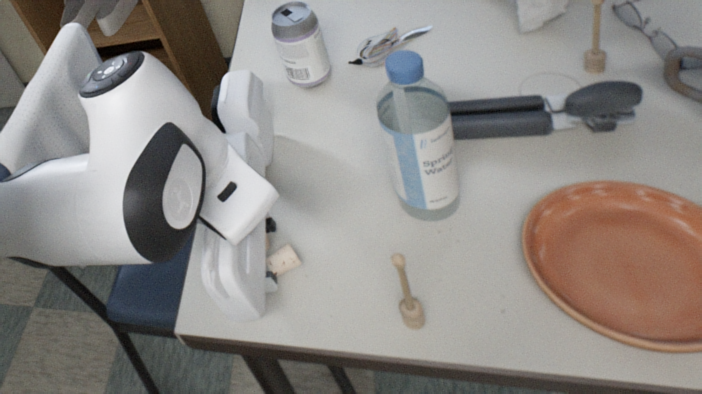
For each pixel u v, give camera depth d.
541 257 0.542
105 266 1.657
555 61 0.713
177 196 0.455
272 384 0.747
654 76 0.647
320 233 0.660
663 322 0.472
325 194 0.697
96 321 1.533
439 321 0.544
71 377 1.440
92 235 0.452
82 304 1.590
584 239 0.541
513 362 0.498
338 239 0.646
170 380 1.339
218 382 1.294
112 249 0.448
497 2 0.827
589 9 0.753
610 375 0.466
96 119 0.482
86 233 0.455
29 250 0.491
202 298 0.656
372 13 0.914
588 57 0.669
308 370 1.240
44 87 0.959
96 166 0.464
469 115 0.662
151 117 0.483
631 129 0.611
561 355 0.488
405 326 0.552
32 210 0.491
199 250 0.706
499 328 0.521
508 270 0.554
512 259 0.560
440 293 0.562
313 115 0.800
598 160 0.600
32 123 0.912
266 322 0.607
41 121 0.929
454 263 0.578
